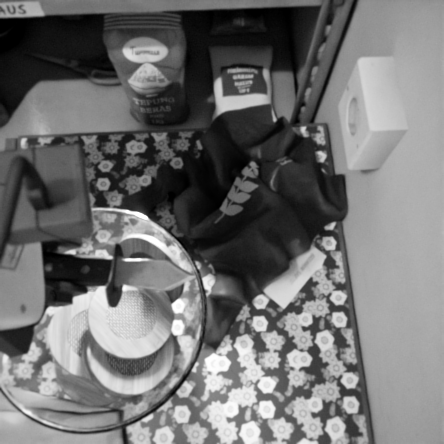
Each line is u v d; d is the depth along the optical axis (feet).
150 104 2.694
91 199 2.266
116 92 3.010
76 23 3.187
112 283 1.254
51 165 0.759
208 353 2.035
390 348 1.735
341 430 1.939
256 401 1.973
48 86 3.021
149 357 1.822
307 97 2.463
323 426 1.943
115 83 2.996
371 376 1.956
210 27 3.184
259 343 2.051
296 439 1.926
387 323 1.753
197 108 2.975
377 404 1.900
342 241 2.211
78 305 1.863
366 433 1.936
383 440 1.851
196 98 2.999
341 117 1.804
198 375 2.005
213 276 2.147
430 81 1.344
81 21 3.193
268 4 1.874
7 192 0.598
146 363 1.809
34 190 0.683
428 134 1.370
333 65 2.297
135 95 2.634
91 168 2.320
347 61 2.079
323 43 2.459
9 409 1.935
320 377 2.006
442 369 1.351
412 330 1.540
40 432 1.868
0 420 1.887
